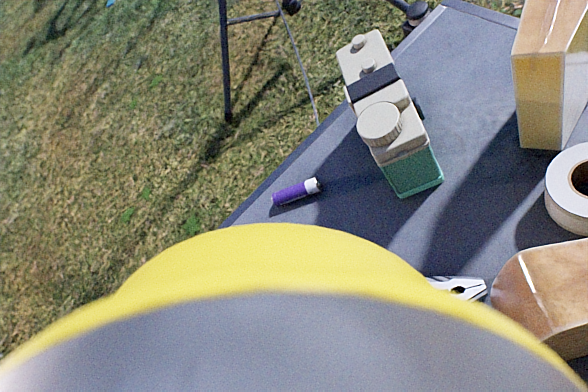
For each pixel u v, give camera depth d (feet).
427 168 0.977
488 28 1.178
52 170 6.737
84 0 10.215
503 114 1.036
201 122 5.190
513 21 1.145
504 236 0.905
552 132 0.845
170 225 4.589
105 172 5.840
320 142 1.313
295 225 0.265
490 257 0.900
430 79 1.202
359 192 1.152
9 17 13.652
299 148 1.348
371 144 0.904
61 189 6.295
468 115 1.085
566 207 0.779
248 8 5.842
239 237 0.240
